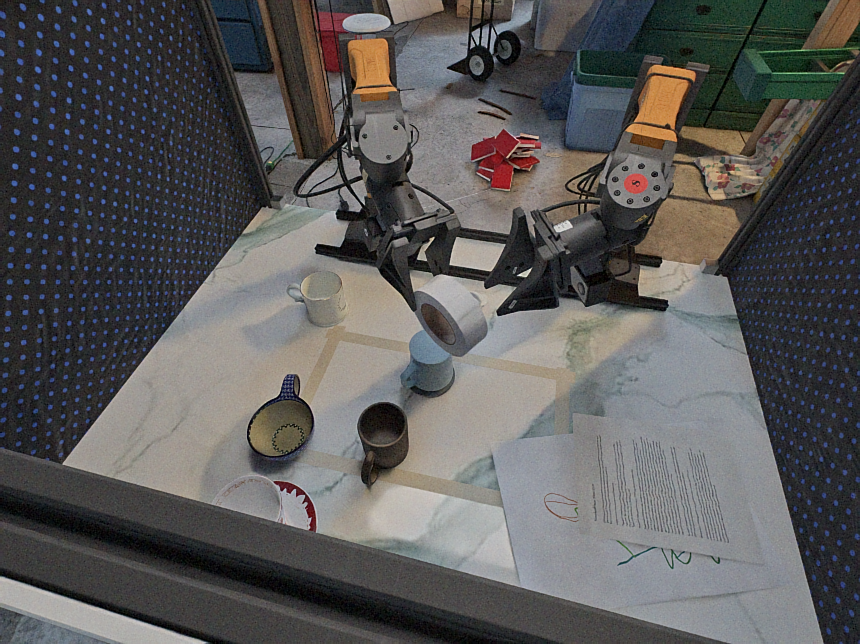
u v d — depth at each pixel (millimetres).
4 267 628
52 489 132
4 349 648
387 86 615
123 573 118
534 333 949
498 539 692
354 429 811
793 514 704
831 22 2155
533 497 731
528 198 2599
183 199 940
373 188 579
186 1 855
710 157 2759
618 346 926
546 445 788
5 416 666
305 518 703
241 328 962
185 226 960
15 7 585
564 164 2826
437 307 568
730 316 975
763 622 622
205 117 960
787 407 763
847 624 576
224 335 950
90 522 132
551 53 3974
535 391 859
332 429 811
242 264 1090
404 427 708
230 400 850
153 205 866
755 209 928
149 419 826
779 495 731
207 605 113
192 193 963
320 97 2585
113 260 800
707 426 810
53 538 124
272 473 760
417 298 601
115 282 812
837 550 611
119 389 865
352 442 795
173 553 127
